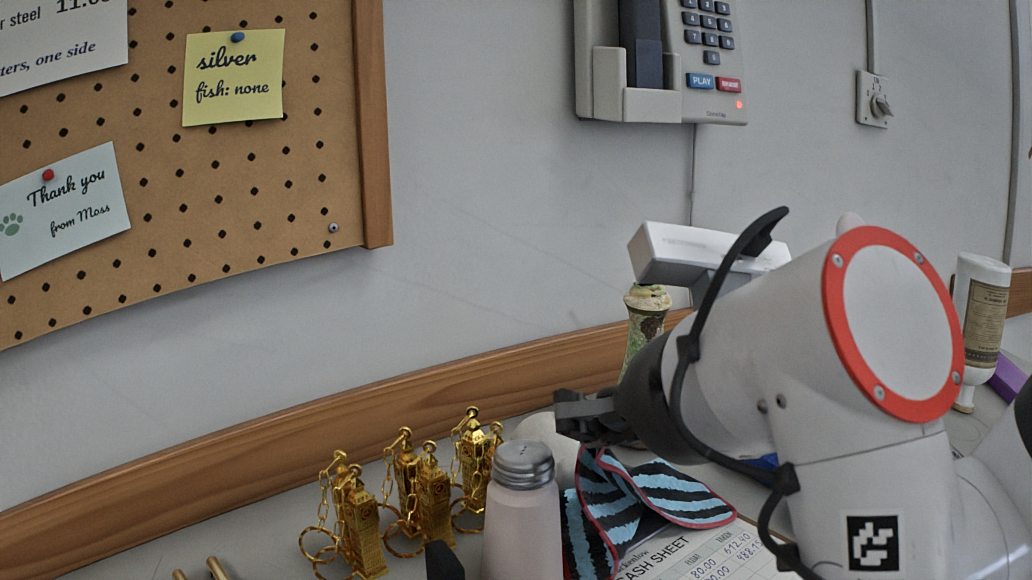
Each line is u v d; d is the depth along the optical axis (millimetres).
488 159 643
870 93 830
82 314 507
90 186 459
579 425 478
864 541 282
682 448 410
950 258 1163
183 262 532
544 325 773
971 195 1118
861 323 257
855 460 278
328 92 516
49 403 546
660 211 774
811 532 303
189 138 481
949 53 895
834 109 828
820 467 289
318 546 626
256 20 451
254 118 493
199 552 625
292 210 557
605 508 592
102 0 377
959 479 306
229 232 539
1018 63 999
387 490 688
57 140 425
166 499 630
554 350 775
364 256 634
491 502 519
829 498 289
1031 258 1404
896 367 261
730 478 693
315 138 533
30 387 530
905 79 870
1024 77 1062
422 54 554
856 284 257
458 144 620
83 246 481
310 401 673
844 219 693
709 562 589
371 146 555
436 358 727
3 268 451
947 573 274
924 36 844
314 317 640
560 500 643
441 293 693
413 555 609
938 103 940
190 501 644
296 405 669
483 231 681
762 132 788
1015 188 1186
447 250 673
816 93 797
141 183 480
